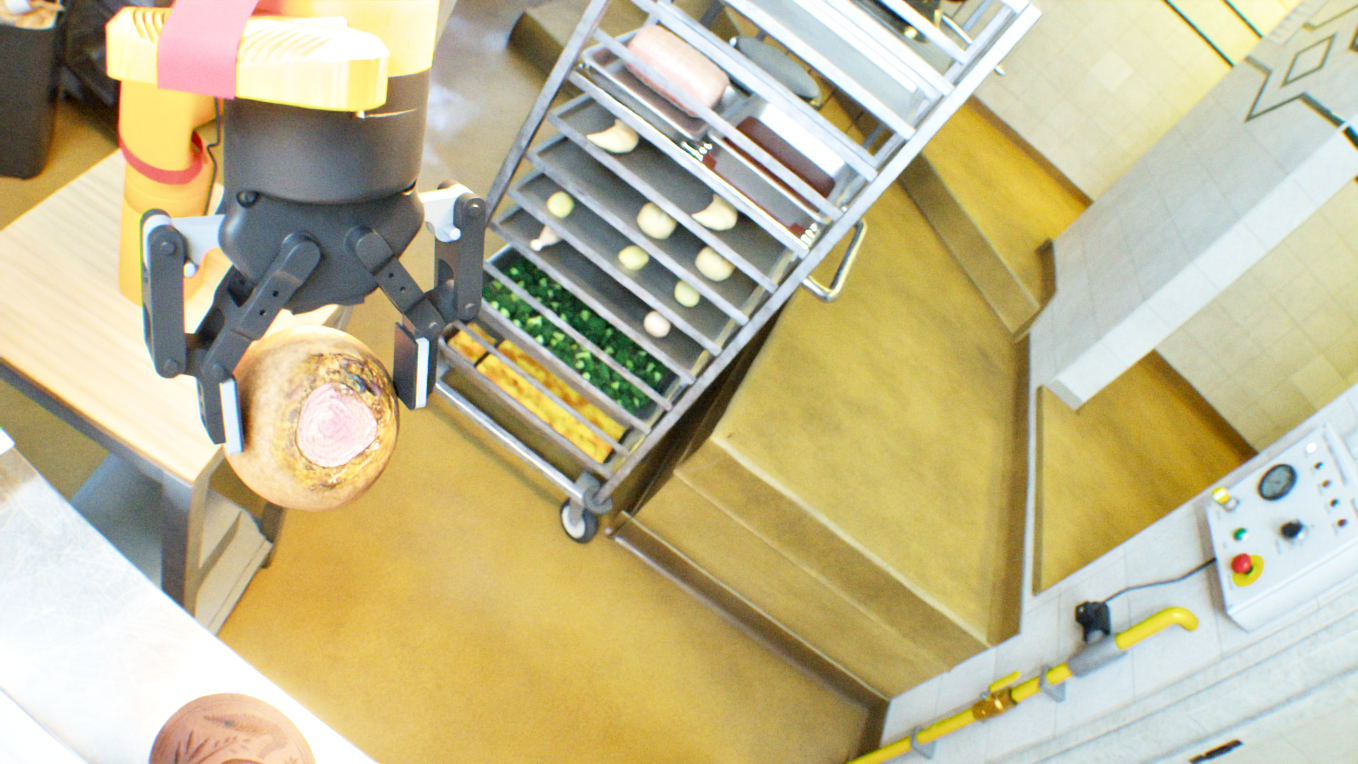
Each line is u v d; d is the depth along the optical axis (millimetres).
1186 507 1588
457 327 1925
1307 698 1088
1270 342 3172
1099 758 1341
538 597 1864
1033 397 2646
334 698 1454
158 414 737
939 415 2429
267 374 317
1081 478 2353
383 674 1543
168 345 259
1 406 1379
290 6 219
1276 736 1599
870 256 2868
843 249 2782
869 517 1939
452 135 2807
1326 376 3140
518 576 1871
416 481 1879
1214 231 2211
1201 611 1351
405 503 1826
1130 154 4410
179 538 807
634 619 1969
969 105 4609
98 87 1875
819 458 1978
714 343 1584
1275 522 1231
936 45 1812
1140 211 2809
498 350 1942
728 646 2067
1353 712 1485
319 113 239
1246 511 1316
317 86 197
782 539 1919
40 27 1468
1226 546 1308
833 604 1983
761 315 1459
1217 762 1709
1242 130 2419
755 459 1849
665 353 1637
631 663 1883
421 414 2008
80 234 797
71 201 813
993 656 1856
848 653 2067
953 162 3677
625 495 2211
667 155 1600
